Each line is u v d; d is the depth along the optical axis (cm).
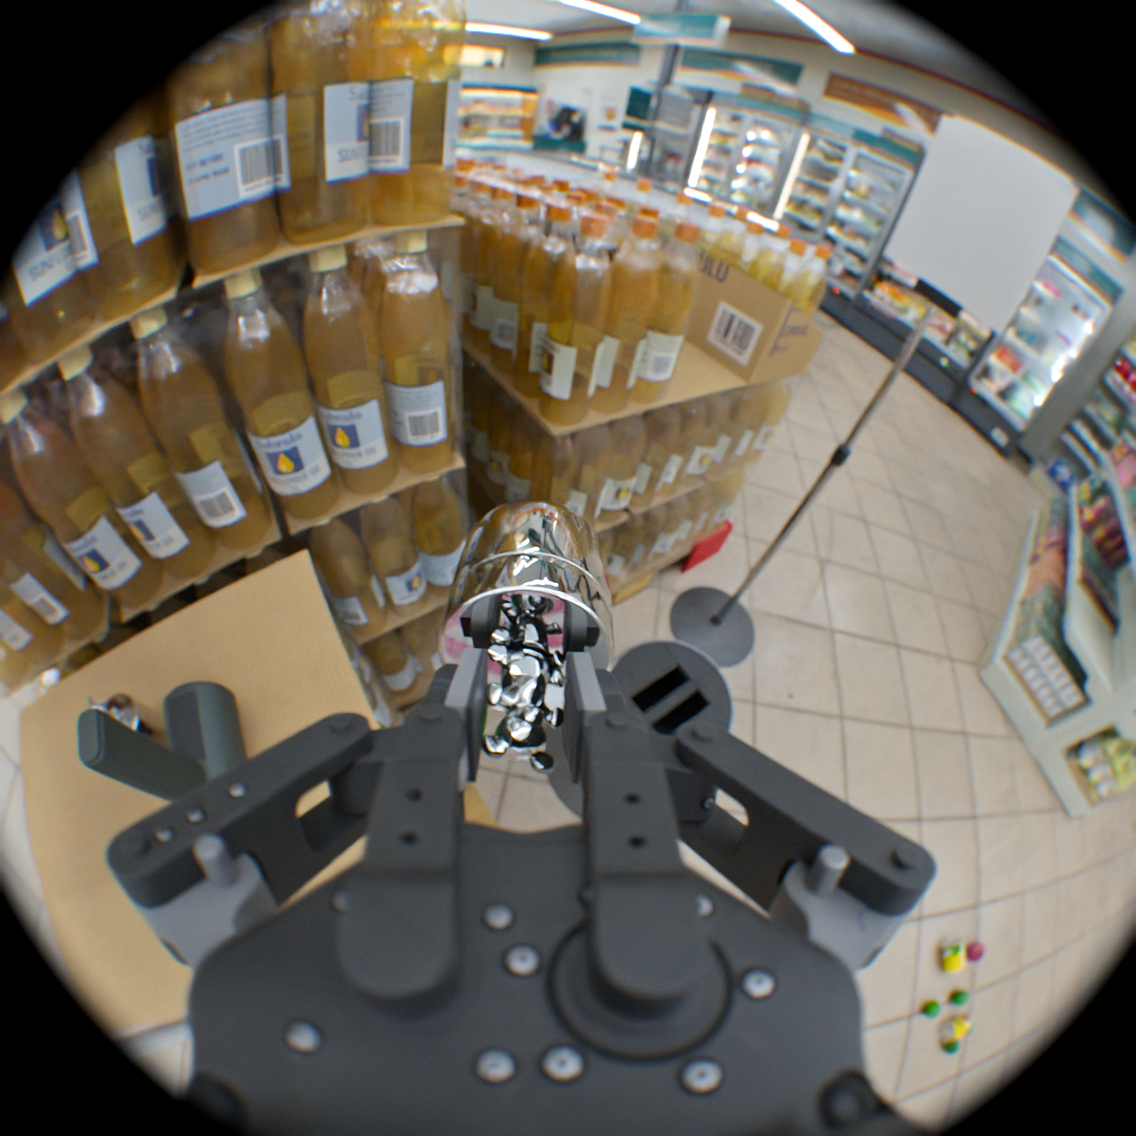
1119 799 115.0
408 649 88.7
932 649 149.7
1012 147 24.5
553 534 15.2
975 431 305.5
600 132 516.1
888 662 142.6
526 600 12.9
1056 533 168.1
